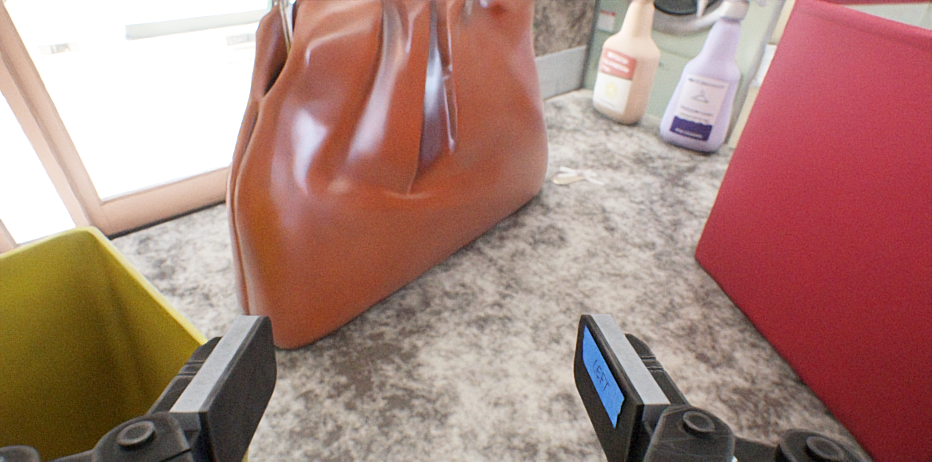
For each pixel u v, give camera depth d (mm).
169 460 77
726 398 418
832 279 393
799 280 423
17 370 310
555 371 435
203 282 510
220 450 94
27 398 318
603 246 583
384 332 465
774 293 452
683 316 495
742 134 473
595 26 2993
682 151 790
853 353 381
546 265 551
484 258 557
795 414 408
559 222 619
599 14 2942
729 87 719
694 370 441
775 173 438
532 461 368
